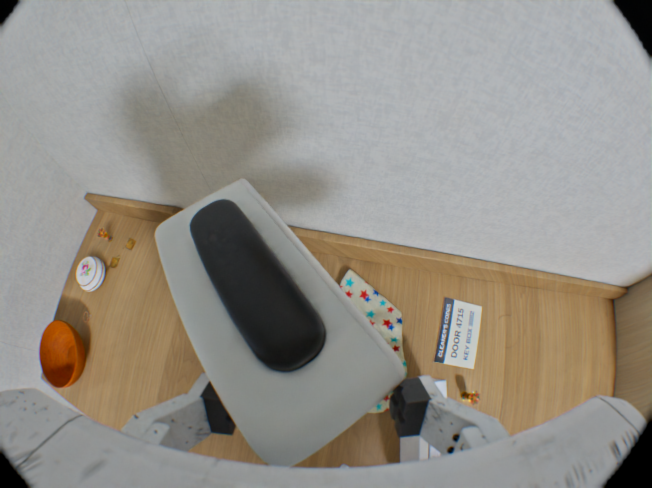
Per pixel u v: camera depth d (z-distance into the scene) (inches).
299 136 9.07
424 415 2.94
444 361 13.62
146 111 8.65
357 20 4.99
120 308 14.76
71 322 13.98
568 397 11.61
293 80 6.97
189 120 8.98
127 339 13.89
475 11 3.93
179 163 11.67
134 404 12.09
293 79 6.93
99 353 13.27
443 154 8.33
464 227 11.99
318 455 11.48
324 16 5.04
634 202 6.29
